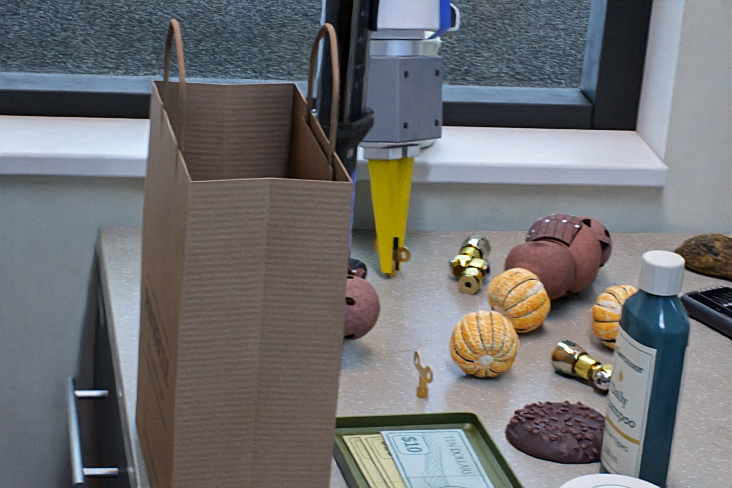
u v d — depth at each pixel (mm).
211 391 1416
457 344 1766
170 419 1435
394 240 1983
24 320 2074
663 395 1566
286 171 1604
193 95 1559
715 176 2173
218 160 1580
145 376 1580
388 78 1910
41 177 2024
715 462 1678
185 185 1376
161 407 1484
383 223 1959
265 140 1587
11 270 2052
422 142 2106
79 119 2098
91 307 2083
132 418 1653
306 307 1411
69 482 2148
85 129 2071
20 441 2120
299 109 1561
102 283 1959
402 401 1729
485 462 1633
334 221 1391
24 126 2062
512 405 1741
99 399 1996
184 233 1375
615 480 1495
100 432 1975
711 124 2150
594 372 1782
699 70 2126
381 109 1916
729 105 2147
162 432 1480
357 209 2104
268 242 1391
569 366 1793
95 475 1745
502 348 1762
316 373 1428
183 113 1404
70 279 2068
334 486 1579
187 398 1412
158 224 1502
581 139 2190
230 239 1381
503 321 1770
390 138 1915
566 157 2130
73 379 1902
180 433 1419
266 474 1450
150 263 1542
